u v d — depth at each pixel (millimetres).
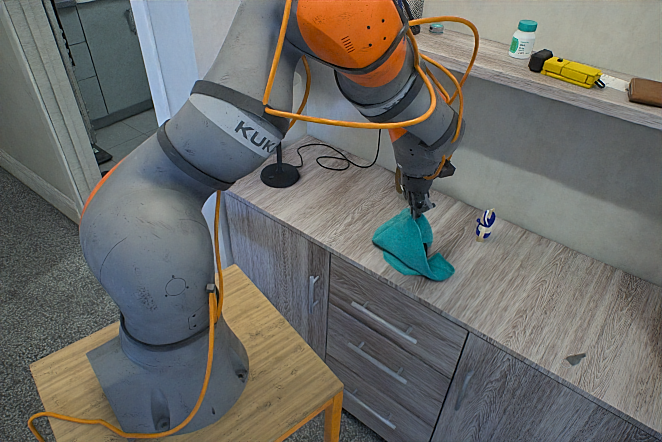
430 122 850
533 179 1292
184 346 736
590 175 1192
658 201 1125
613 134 1113
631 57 1018
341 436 1705
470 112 1309
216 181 673
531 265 1249
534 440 1148
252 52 623
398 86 752
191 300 659
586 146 1164
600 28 1027
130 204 627
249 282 1119
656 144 1070
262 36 633
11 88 2182
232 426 851
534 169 1276
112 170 683
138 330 680
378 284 1227
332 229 1333
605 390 976
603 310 1140
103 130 3300
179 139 628
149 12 1247
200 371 801
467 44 1149
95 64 3059
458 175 1436
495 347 1074
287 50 666
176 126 631
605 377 999
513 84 1018
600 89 967
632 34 998
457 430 1330
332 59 623
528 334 1076
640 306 1154
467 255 1270
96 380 912
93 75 3079
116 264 604
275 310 1057
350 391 1613
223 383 850
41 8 1867
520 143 1264
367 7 570
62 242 2427
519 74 1015
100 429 841
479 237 1305
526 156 1272
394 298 1214
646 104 914
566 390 1006
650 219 1156
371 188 1492
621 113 919
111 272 611
